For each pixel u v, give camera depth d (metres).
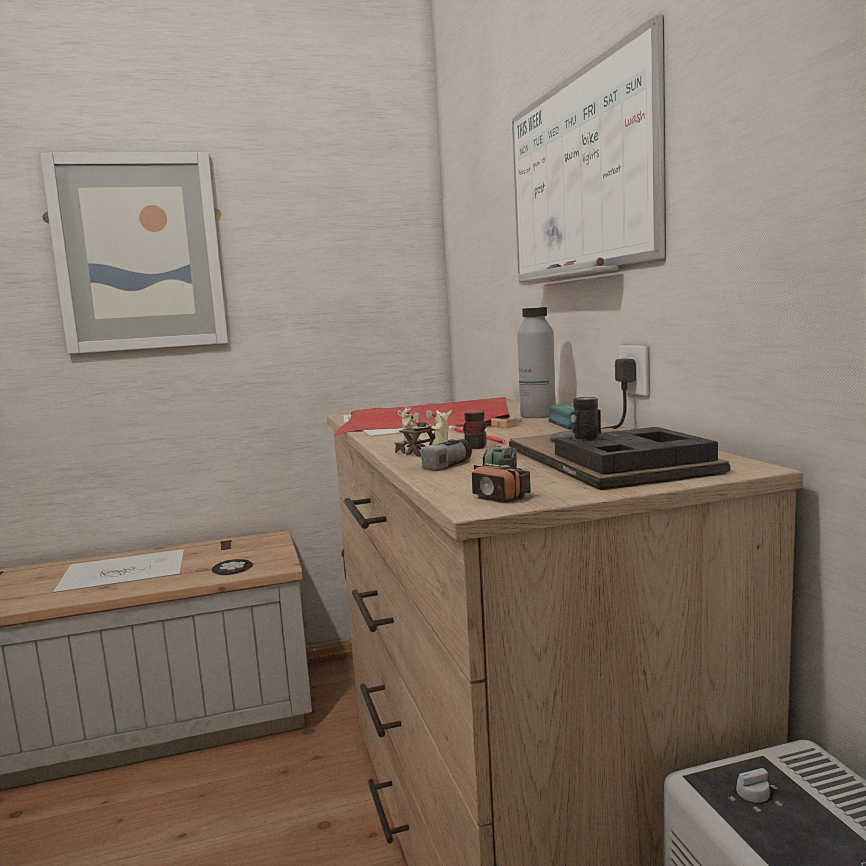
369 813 1.526
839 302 0.800
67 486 1.952
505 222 1.693
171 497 2.037
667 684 0.853
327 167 2.027
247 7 1.906
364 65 2.015
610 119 1.190
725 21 0.924
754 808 0.747
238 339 2.026
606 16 1.189
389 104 2.051
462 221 1.983
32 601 1.659
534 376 1.378
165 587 1.703
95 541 1.994
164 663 1.716
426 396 2.213
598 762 0.841
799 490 0.888
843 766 0.808
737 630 0.872
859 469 0.798
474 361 2.008
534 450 1.003
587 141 1.269
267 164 1.980
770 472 0.854
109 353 1.934
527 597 0.780
